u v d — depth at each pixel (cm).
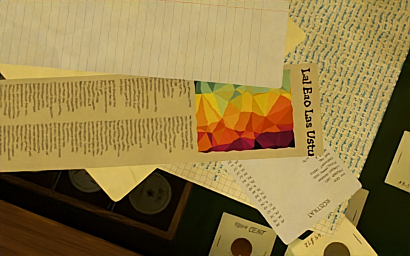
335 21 87.9
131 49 87.6
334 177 84.7
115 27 88.0
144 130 86.0
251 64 87.0
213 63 87.1
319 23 87.9
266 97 86.3
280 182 84.8
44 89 87.0
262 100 86.3
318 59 87.0
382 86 86.2
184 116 86.1
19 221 83.7
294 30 87.7
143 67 87.1
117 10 88.4
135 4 88.5
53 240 83.3
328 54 87.1
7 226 83.6
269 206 84.3
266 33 87.7
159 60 87.3
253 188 84.7
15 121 86.5
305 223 83.8
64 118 86.3
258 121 85.9
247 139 85.6
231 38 87.7
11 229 83.6
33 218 83.8
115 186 85.0
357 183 84.3
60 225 83.6
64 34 88.1
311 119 85.8
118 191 84.9
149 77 87.0
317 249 83.3
